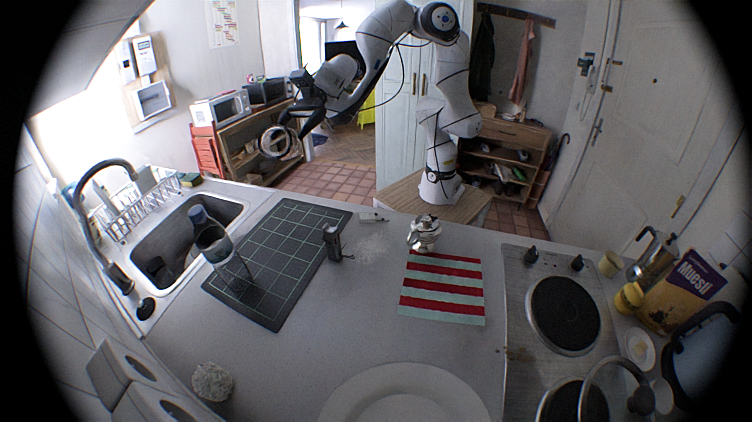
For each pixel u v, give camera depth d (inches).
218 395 8.76
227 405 9.17
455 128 27.09
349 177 99.52
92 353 3.45
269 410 9.55
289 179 98.88
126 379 3.05
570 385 9.39
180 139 57.96
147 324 12.07
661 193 23.09
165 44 39.25
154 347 10.63
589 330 12.12
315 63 241.22
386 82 61.31
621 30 26.96
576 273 17.03
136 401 2.68
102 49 6.66
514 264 18.43
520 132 63.51
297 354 12.71
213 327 13.26
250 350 12.45
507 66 62.65
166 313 13.19
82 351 2.92
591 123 47.82
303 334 13.88
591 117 47.59
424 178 35.86
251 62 77.49
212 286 15.96
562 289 15.39
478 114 25.80
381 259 19.36
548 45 52.63
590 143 49.51
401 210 34.24
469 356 12.71
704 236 12.79
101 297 9.44
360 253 19.85
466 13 42.97
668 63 16.41
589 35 41.57
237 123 64.32
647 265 13.14
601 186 43.61
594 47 40.65
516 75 61.28
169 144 54.16
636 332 10.86
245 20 64.46
